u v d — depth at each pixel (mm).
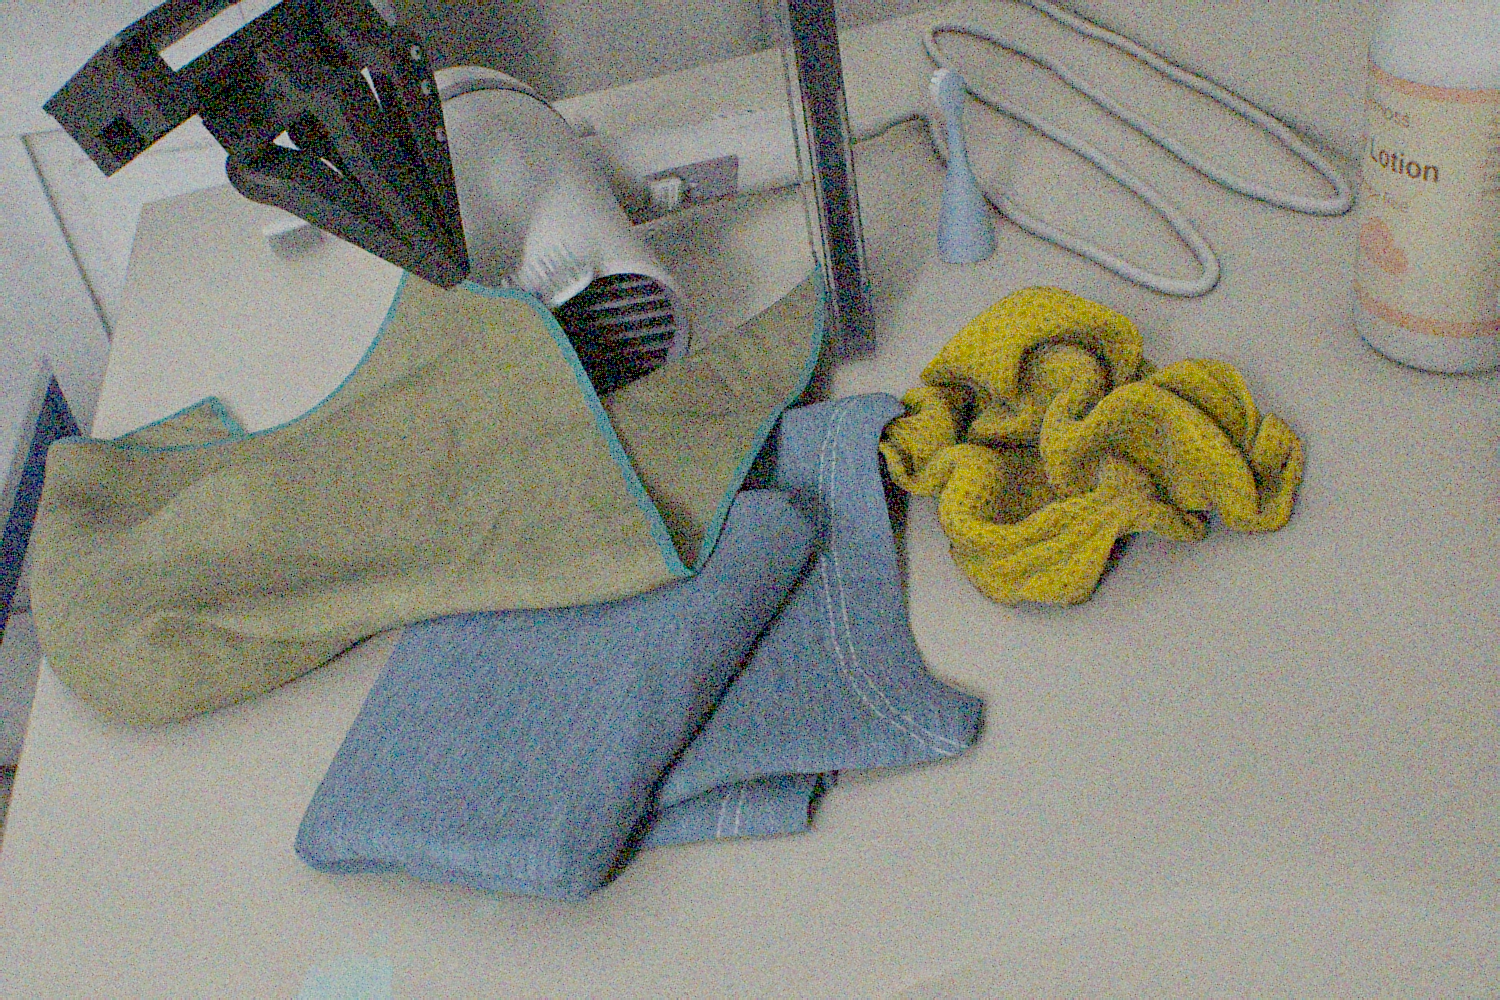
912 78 819
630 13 1668
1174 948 345
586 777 364
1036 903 346
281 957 369
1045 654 414
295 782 421
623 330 551
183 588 462
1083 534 424
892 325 587
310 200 481
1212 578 429
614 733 374
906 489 459
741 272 650
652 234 700
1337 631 403
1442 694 378
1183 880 345
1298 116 667
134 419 628
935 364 496
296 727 442
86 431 1523
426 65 490
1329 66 634
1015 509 459
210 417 614
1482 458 455
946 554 459
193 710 444
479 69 658
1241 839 351
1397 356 501
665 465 475
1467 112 445
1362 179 495
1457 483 447
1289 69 663
